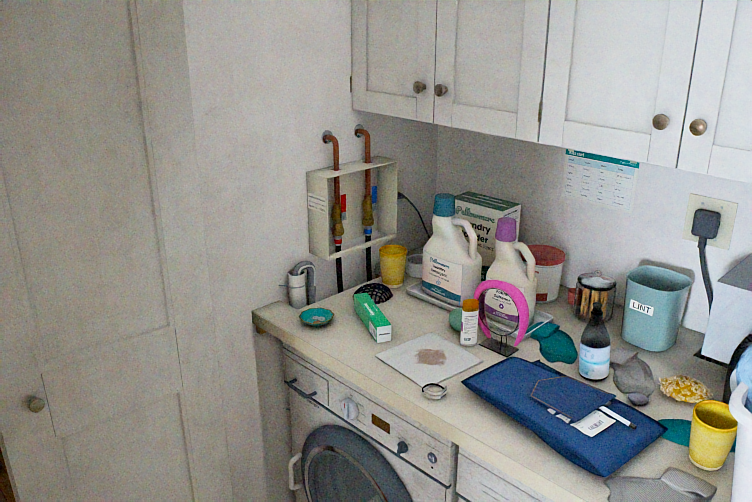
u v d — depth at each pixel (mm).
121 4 1218
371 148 1943
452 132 2093
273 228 1763
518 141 1922
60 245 1273
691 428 1176
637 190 1695
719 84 1134
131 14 1229
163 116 1325
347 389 1614
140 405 1482
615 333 1661
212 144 1490
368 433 1599
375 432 1576
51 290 1286
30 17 1125
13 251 1209
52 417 1349
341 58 1771
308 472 1814
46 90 1176
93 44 1207
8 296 1224
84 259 1312
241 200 1588
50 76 1174
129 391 1452
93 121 1247
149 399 1491
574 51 1325
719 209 1550
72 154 1239
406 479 1555
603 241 1805
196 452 1621
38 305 1277
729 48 1108
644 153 1267
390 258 1871
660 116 1198
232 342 1685
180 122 1352
